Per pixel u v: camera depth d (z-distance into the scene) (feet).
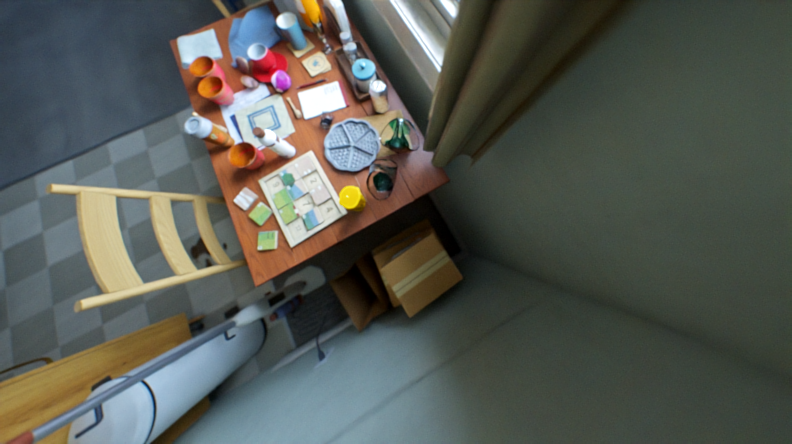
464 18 0.619
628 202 0.890
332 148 2.241
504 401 1.090
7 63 5.577
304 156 2.224
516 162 1.432
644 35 0.618
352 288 3.651
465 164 2.202
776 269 0.606
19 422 2.072
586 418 0.855
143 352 3.099
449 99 0.994
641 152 0.763
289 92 2.453
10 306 4.224
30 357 4.015
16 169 4.891
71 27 5.829
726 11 0.485
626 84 0.709
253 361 3.959
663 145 0.699
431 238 2.458
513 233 1.974
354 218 2.113
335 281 3.237
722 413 0.688
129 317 4.154
